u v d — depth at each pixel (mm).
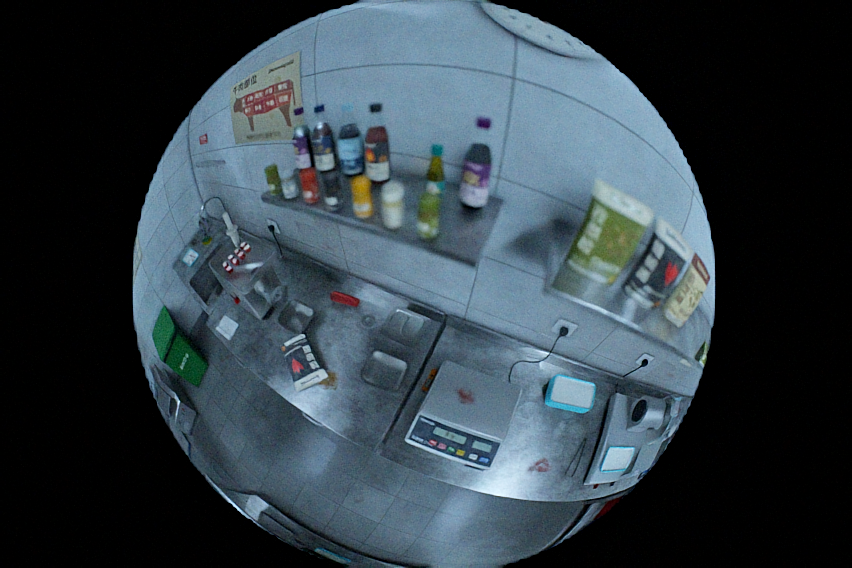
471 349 1214
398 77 541
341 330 1253
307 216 1166
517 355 1194
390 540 1117
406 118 640
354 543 1044
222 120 839
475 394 985
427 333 1260
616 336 869
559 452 888
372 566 724
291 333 1227
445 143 660
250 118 792
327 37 436
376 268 1234
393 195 545
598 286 538
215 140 987
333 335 1235
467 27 347
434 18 341
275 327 1241
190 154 1218
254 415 1659
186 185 1375
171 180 1116
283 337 1211
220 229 1746
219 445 1370
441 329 1387
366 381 1045
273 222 1323
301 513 1169
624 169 459
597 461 761
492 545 1039
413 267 1115
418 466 890
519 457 898
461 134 621
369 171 687
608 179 510
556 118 470
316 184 647
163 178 958
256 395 1772
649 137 330
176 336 1358
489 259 908
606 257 486
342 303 1313
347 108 572
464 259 580
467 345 1226
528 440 944
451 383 1013
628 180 473
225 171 1181
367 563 756
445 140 653
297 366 1074
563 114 452
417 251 1034
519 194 682
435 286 1146
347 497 1357
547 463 863
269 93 664
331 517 1208
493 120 553
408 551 1035
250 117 787
